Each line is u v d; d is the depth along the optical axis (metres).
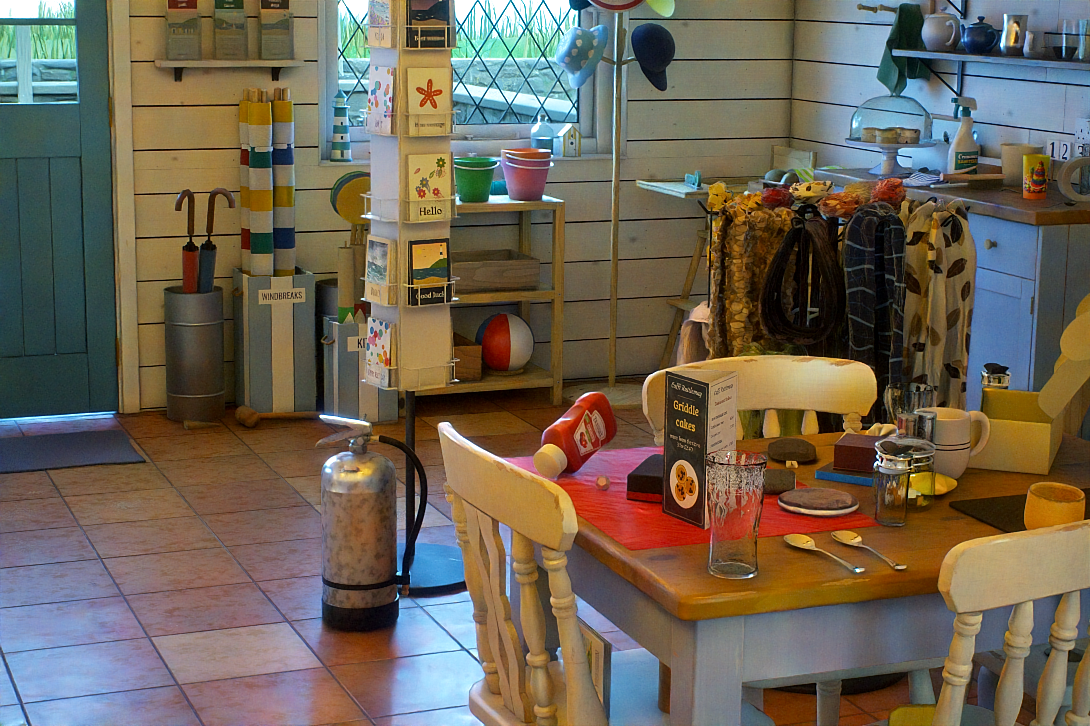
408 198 4.802
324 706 4.147
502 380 7.017
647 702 2.955
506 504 2.707
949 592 2.395
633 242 7.491
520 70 7.381
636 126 7.405
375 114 4.831
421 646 4.526
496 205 6.862
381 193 4.874
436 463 6.222
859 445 3.043
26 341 6.705
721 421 2.766
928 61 6.682
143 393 6.880
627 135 7.398
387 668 4.379
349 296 6.634
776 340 4.072
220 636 4.575
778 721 4.099
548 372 7.171
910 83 6.849
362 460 4.575
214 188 6.840
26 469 6.046
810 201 4.347
